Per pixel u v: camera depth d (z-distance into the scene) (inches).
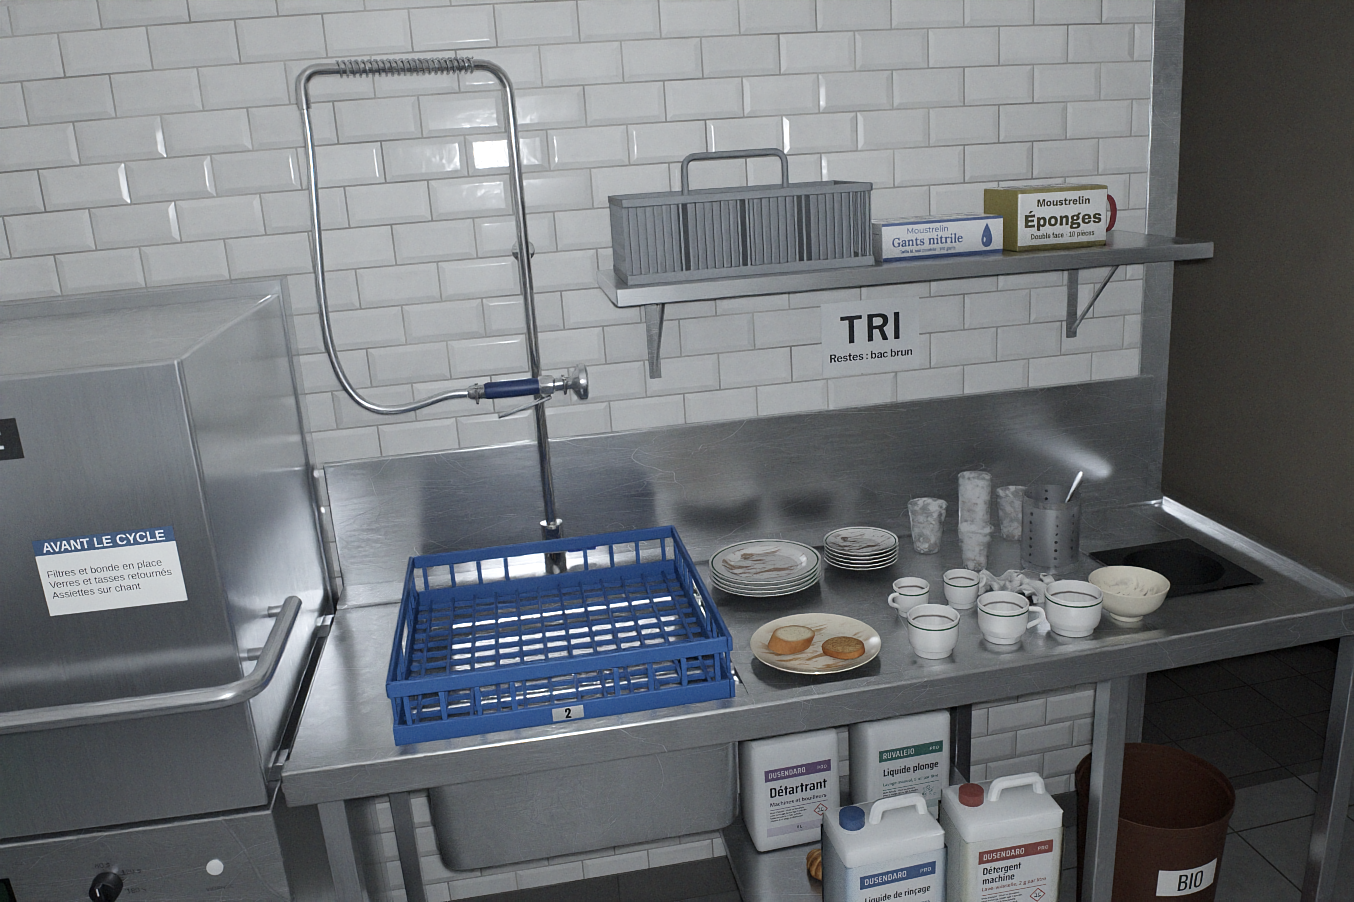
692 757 63.68
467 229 76.10
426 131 73.84
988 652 64.42
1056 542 77.43
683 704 60.72
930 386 85.97
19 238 70.59
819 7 76.58
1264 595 69.17
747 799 82.77
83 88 68.97
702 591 67.12
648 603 73.76
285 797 55.22
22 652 50.06
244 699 50.23
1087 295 86.48
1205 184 144.03
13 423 47.28
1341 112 118.30
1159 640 63.02
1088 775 83.88
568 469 81.17
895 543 77.94
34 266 71.24
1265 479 138.63
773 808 80.85
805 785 80.94
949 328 84.97
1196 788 82.52
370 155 73.56
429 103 73.40
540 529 82.00
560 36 73.84
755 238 68.75
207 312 64.51
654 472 82.51
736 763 65.42
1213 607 68.05
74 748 51.77
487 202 75.87
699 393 82.52
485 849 62.90
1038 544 74.82
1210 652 63.96
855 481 85.88
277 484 65.43
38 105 68.70
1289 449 133.49
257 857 54.81
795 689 60.26
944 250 72.68
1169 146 84.10
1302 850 93.90
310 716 61.83
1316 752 108.55
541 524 79.66
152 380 48.00
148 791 53.08
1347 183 118.81
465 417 79.62
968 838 68.75
